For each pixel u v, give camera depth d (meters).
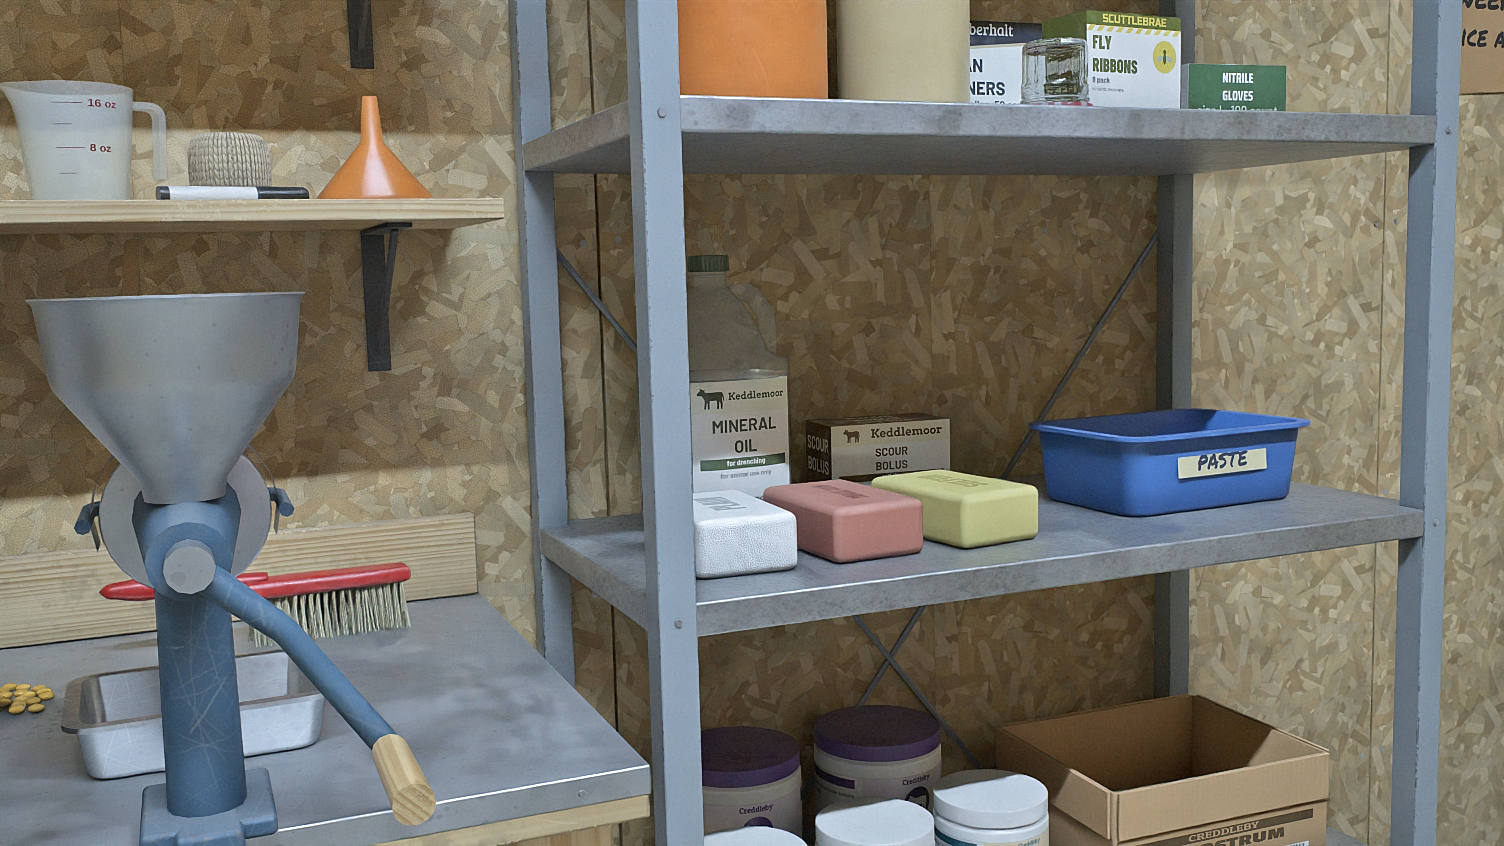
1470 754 2.196
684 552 1.126
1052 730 1.717
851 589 1.193
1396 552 2.088
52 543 1.354
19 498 1.339
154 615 1.360
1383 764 2.120
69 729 0.932
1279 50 1.907
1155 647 1.888
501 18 1.480
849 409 1.692
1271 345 1.952
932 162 1.482
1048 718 1.720
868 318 1.691
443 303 1.484
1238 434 1.495
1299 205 1.948
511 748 0.998
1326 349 1.994
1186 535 1.360
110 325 0.775
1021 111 1.215
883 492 1.337
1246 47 1.884
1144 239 1.846
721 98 1.103
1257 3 1.884
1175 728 1.788
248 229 1.341
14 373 1.327
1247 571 1.974
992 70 1.528
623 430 1.578
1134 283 1.846
